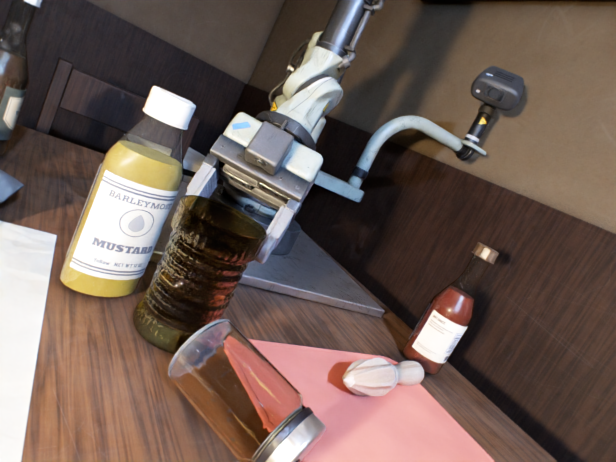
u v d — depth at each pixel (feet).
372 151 2.695
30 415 0.798
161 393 1.018
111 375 0.995
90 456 0.779
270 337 1.530
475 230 3.098
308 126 1.414
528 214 2.820
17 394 0.825
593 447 2.209
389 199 3.853
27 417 0.791
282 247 2.307
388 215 3.811
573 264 2.525
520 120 3.099
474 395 1.901
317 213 4.637
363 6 1.443
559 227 2.643
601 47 2.768
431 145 3.701
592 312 2.381
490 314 2.846
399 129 2.700
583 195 2.629
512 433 1.713
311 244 2.899
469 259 3.075
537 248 2.716
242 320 1.551
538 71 3.084
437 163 3.532
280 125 1.332
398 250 3.616
